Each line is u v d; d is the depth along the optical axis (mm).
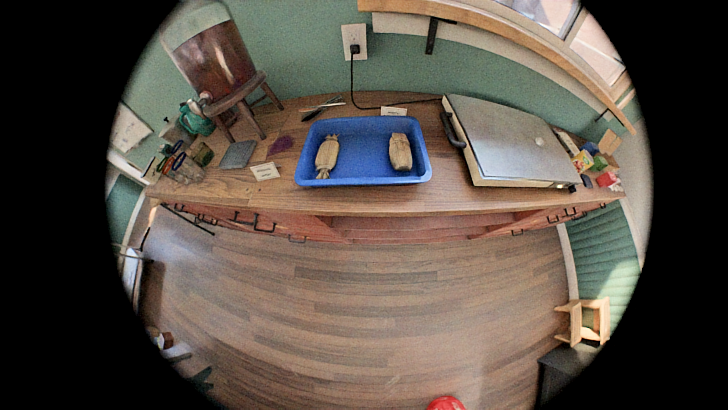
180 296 668
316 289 933
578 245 778
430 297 913
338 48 378
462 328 778
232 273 911
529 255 991
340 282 967
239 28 234
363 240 1021
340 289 943
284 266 995
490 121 373
